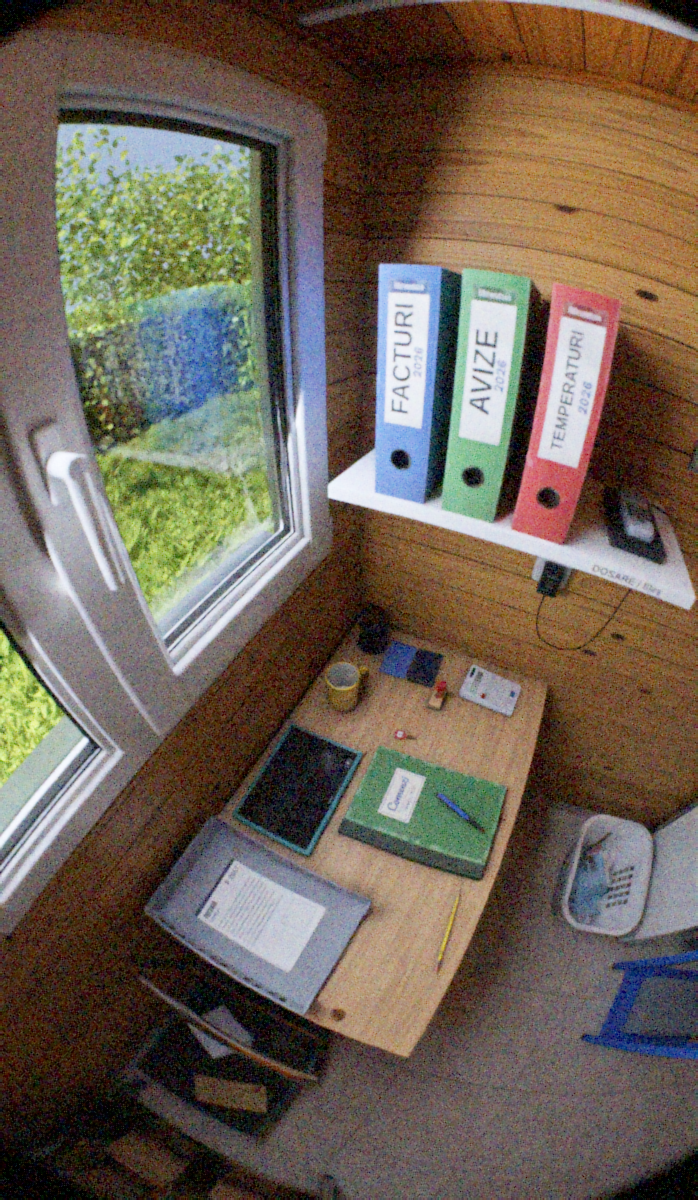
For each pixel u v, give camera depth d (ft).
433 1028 2.474
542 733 3.750
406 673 3.340
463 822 2.326
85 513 0.875
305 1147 1.119
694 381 1.465
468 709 3.084
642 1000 1.853
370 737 2.916
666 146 0.623
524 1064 1.890
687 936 1.949
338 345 2.084
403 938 1.799
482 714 3.043
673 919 2.216
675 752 3.001
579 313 1.003
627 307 1.440
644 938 2.463
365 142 1.344
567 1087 1.446
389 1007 1.444
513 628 3.164
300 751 2.766
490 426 1.436
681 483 1.846
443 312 1.281
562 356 1.133
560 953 2.979
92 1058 1.151
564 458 1.363
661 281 1.232
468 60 0.677
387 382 1.515
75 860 1.270
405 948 1.747
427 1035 2.408
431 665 3.385
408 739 2.899
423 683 3.257
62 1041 0.928
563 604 2.798
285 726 2.979
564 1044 1.981
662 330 1.406
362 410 2.641
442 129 1.142
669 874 2.771
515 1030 2.297
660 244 1.091
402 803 2.452
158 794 1.802
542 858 3.999
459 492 1.681
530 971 2.878
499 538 1.693
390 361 1.451
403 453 1.838
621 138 0.739
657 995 1.758
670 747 3.002
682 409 1.602
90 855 1.363
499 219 1.447
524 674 3.401
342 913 1.925
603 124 0.723
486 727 2.951
